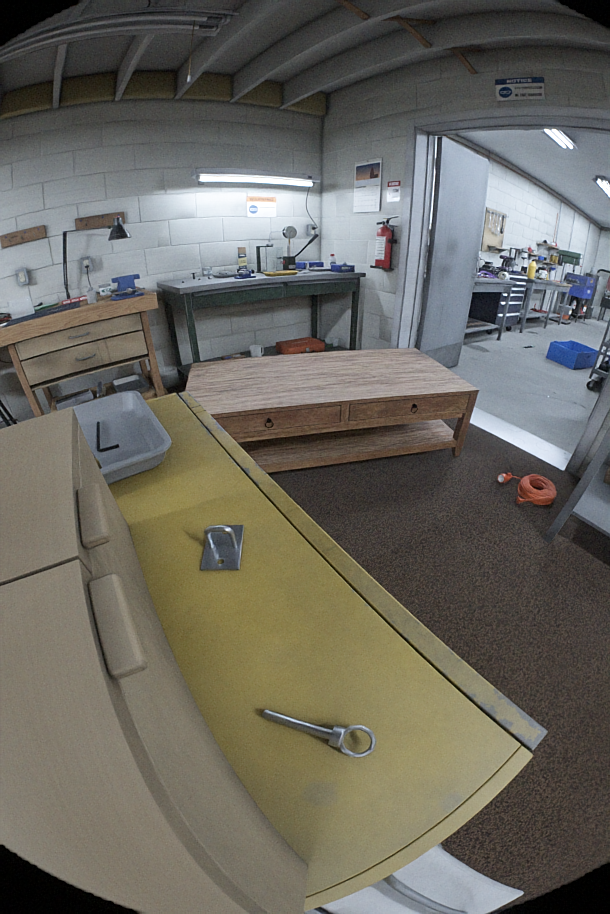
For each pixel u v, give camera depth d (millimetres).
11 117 888
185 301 1819
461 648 949
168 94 1337
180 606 217
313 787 121
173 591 227
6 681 61
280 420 1452
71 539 111
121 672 75
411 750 138
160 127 1524
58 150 1259
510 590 1125
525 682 818
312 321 3076
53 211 1489
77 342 1506
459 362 3249
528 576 1171
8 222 1346
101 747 54
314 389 1561
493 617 1036
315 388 1571
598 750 556
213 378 1678
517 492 1598
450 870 176
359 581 242
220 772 105
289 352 2641
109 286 1750
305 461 1627
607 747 553
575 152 2285
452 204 2013
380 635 203
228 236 2269
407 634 205
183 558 254
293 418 1461
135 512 294
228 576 242
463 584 1164
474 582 1168
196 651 189
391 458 1847
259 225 2348
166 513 295
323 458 1649
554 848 294
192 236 2123
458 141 2760
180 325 2445
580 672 806
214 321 2589
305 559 257
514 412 2352
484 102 1144
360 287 2583
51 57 560
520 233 4308
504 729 144
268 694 169
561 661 856
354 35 952
